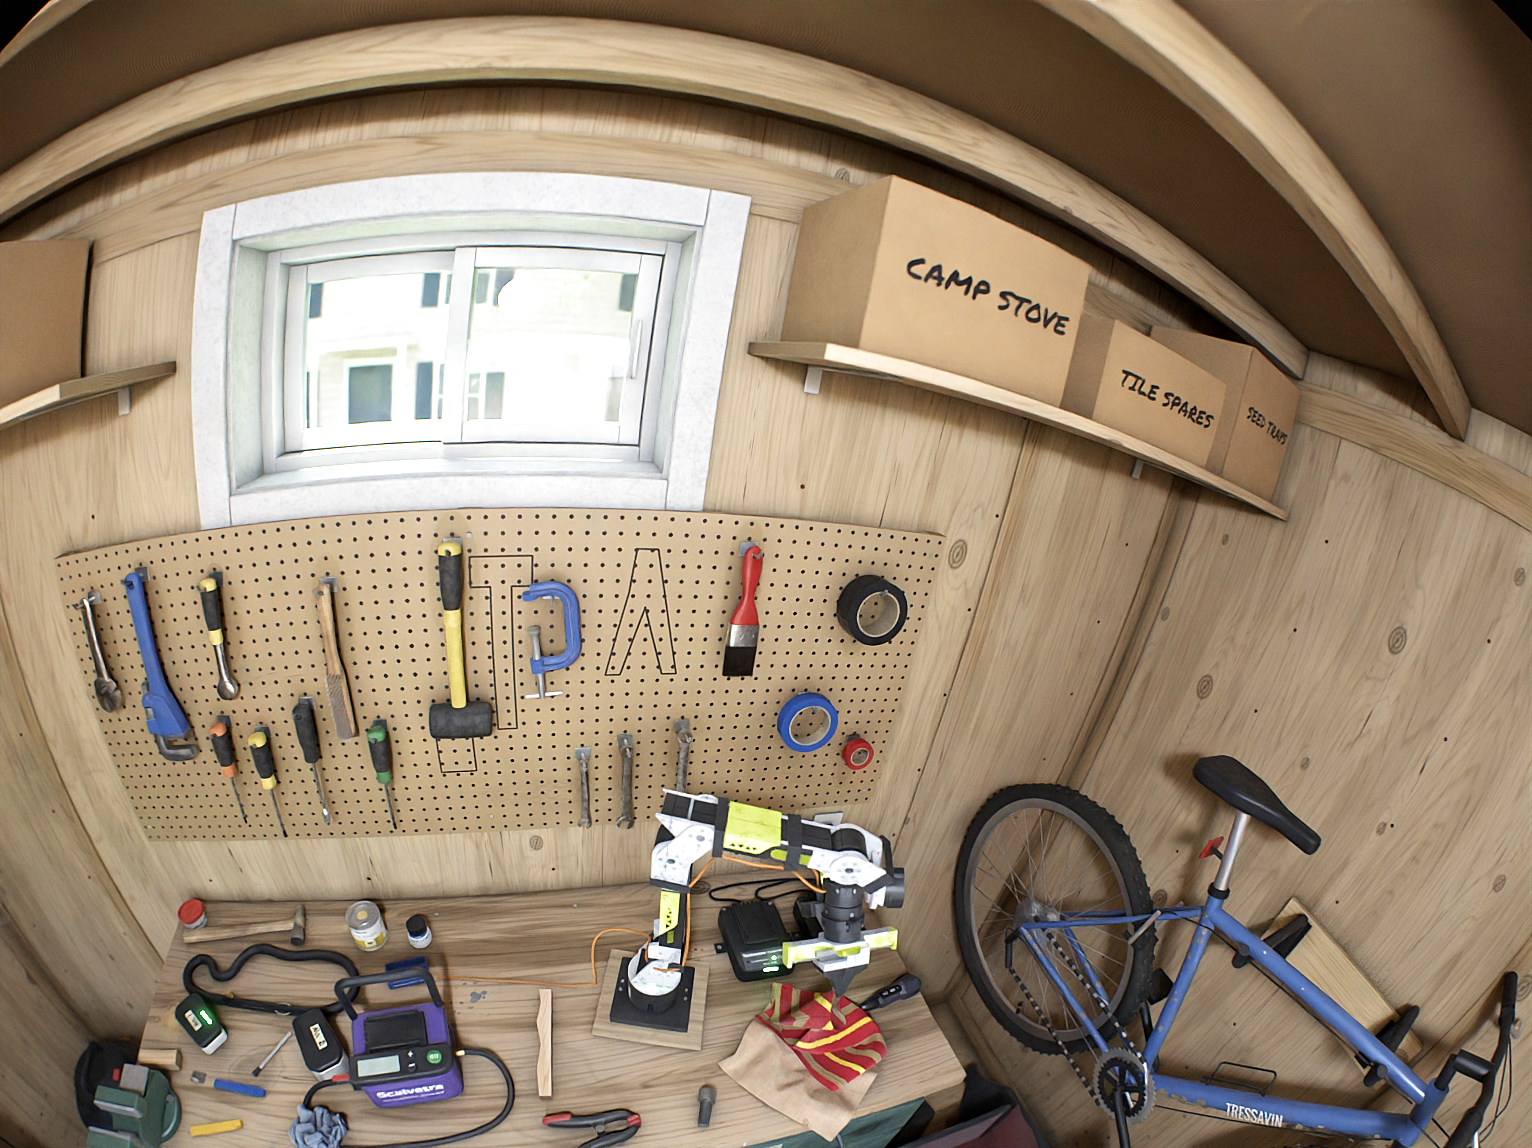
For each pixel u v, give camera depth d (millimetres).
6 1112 500
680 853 853
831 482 986
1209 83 201
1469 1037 544
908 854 1607
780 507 985
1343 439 799
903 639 1176
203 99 201
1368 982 785
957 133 503
